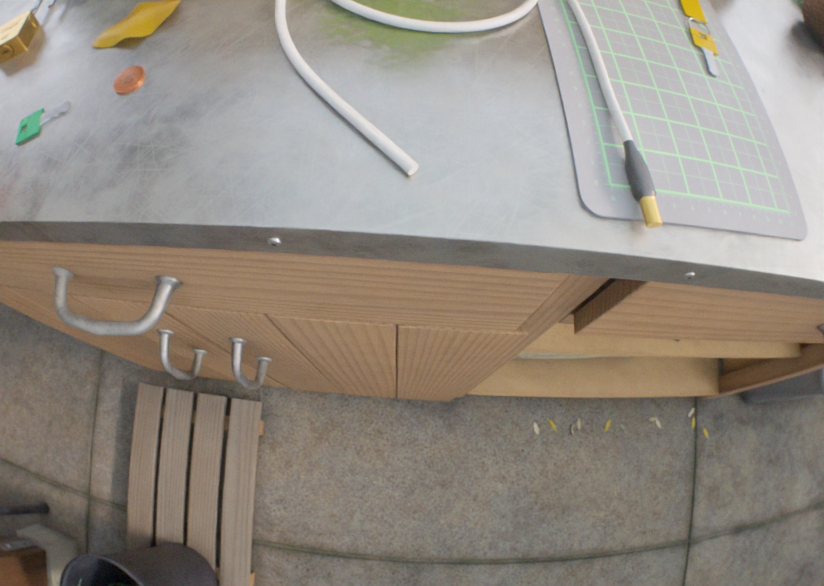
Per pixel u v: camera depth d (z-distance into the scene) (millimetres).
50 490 906
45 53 262
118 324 295
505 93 239
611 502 941
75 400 990
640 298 277
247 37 253
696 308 287
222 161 223
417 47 248
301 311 360
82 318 295
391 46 249
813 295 233
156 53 252
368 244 224
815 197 228
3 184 222
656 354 660
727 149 232
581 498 947
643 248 211
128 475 939
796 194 225
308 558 900
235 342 485
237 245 235
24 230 226
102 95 242
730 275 219
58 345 1034
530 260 227
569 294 334
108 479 932
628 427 998
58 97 244
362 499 948
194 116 233
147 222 212
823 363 587
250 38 253
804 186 230
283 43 243
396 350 488
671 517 922
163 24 262
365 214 214
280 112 233
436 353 474
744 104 247
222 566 845
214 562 852
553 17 260
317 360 571
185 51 251
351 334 421
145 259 273
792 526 881
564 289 325
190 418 955
